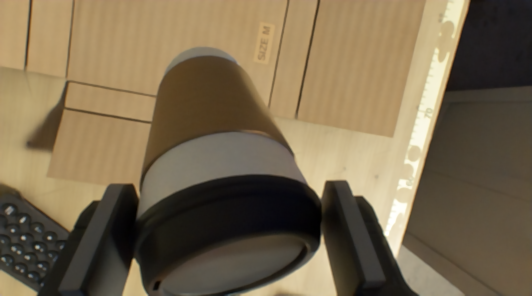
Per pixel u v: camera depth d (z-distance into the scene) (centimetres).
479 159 89.9
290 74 37.7
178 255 7.3
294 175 9.2
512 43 137.5
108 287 8.0
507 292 66.7
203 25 35.9
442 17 39.6
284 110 38.3
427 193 102.3
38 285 37.8
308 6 36.6
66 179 33.8
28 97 35.1
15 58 33.1
